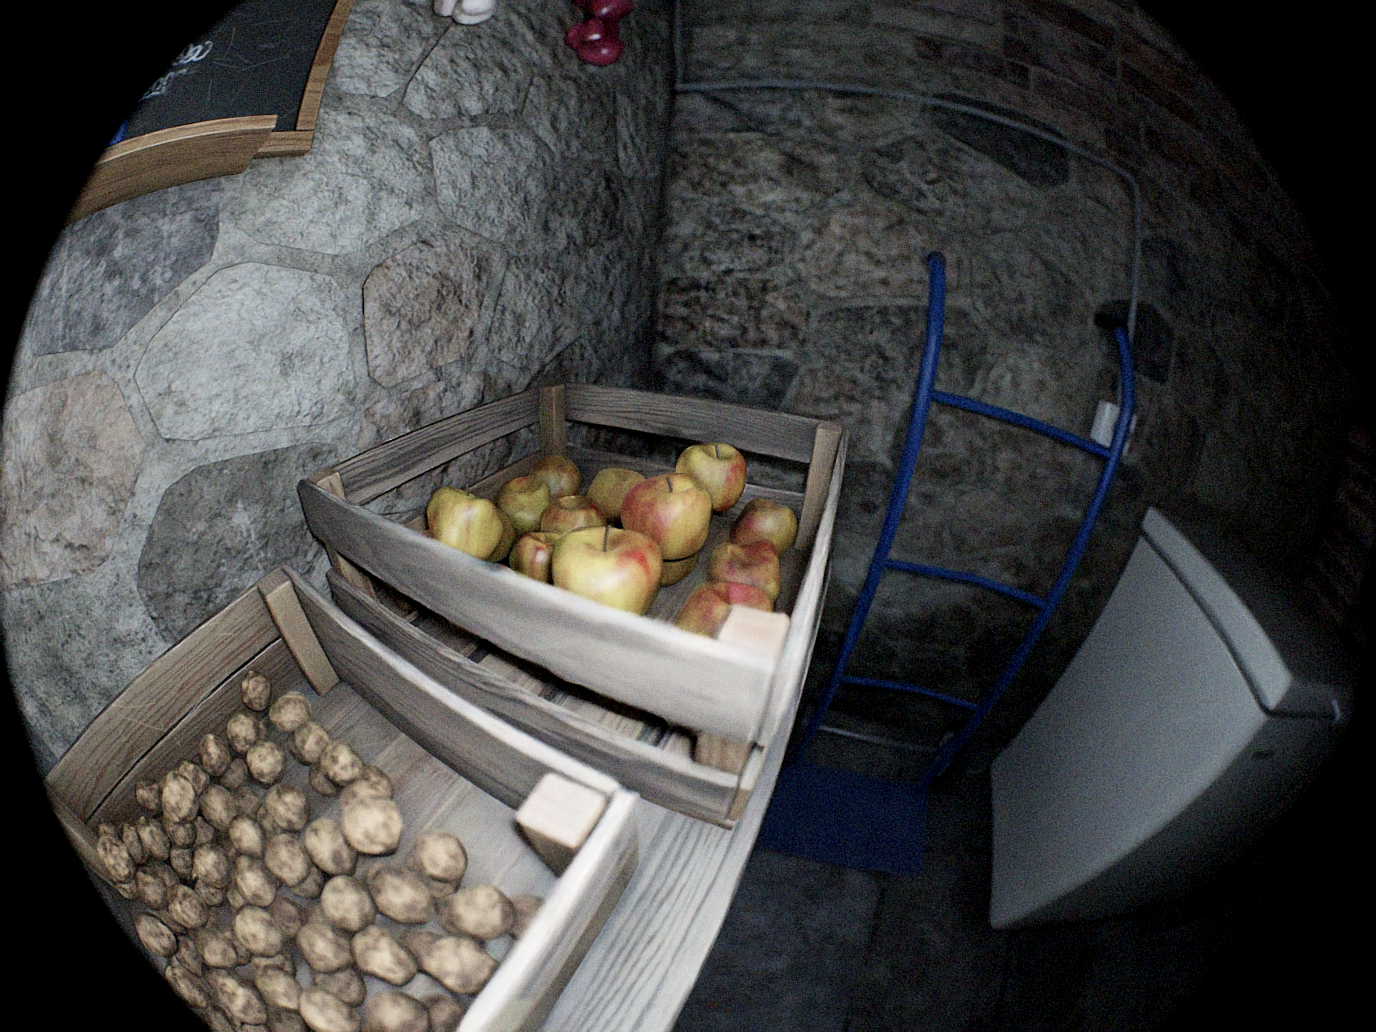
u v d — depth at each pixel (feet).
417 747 0.764
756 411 1.521
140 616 0.441
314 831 0.385
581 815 0.422
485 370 1.612
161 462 0.490
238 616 0.612
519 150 1.253
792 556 1.568
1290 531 1.006
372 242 0.916
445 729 0.592
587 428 2.471
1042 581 2.540
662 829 0.721
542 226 1.593
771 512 1.412
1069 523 2.287
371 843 0.376
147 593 0.468
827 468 1.428
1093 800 1.416
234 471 0.727
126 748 0.232
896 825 2.680
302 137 0.460
